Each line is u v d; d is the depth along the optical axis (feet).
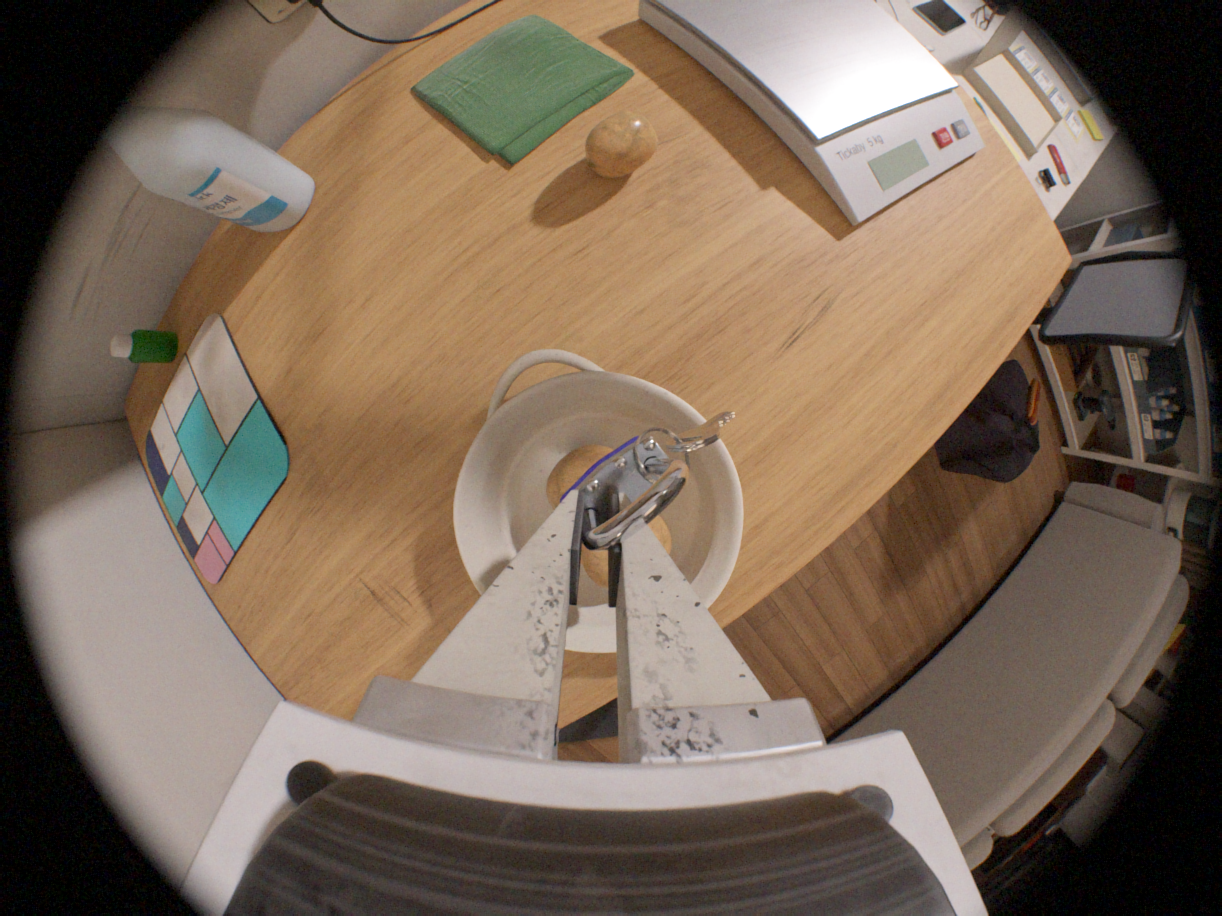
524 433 0.848
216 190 0.533
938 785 2.349
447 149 0.850
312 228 0.874
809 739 0.164
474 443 0.784
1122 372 2.132
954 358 0.913
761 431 0.947
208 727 0.791
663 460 0.413
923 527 3.850
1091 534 2.700
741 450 0.954
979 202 0.835
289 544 0.998
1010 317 0.887
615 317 0.916
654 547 0.351
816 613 3.977
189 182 0.450
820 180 0.824
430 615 1.018
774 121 0.780
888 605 3.975
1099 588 2.228
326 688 1.068
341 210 0.869
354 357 0.927
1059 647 2.300
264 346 0.920
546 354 0.810
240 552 1.007
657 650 0.240
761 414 0.942
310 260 0.888
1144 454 2.194
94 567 0.653
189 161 0.406
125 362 0.868
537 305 0.912
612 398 0.799
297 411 0.946
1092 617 2.125
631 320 0.916
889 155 0.761
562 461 0.820
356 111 0.818
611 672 1.034
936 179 0.834
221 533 0.984
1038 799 1.570
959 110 0.706
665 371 0.931
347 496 0.976
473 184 0.868
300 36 0.525
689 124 0.840
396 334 0.920
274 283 0.894
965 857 1.687
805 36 0.662
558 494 0.787
